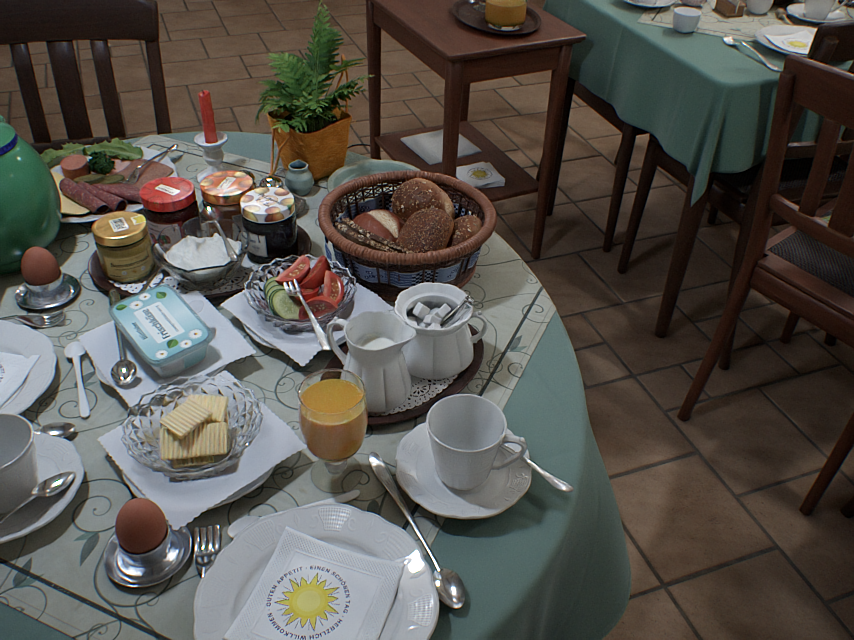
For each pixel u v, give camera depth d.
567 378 0.977
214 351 0.973
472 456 0.777
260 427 0.875
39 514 0.782
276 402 0.929
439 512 0.788
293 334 1.011
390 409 0.906
